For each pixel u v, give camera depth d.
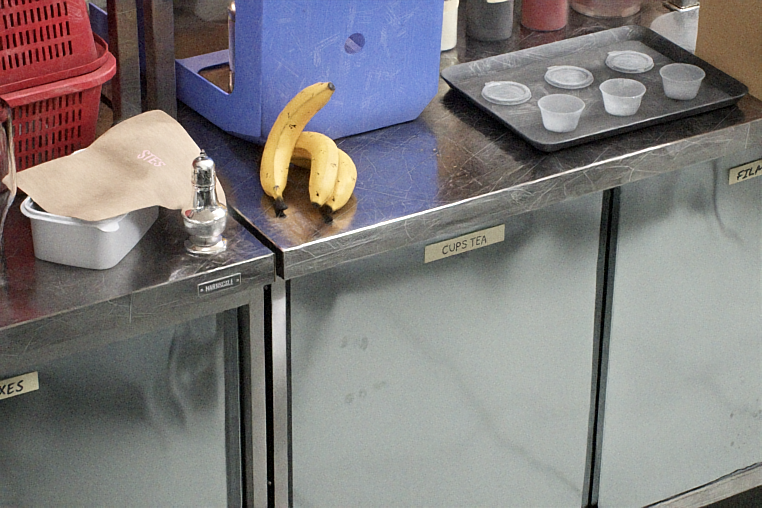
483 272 2.814
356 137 2.786
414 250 2.735
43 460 2.531
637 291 2.955
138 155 2.570
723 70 2.958
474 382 2.892
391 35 2.738
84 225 2.433
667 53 3.014
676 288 2.993
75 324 2.406
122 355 2.527
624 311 2.958
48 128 2.597
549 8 3.080
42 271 2.468
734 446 3.209
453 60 3.005
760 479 3.271
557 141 2.776
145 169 2.545
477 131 2.806
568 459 3.057
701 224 2.965
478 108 2.868
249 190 2.652
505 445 2.977
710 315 3.055
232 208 2.615
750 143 2.860
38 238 2.476
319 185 2.574
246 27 2.656
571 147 2.768
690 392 3.103
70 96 2.588
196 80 2.806
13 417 2.481
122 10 2.671
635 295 2.956
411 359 2.812
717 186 2.950
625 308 2.957
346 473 2.838
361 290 2.716
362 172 2.698
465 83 2.931
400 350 2.795
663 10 3.174
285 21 2.638
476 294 2.824
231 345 2.626
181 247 2.523
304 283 2.662
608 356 2.982
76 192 2.516
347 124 2.773
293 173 2.694
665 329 3.017
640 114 2.851
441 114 2.850
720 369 3.116
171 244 2.529
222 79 2.940
